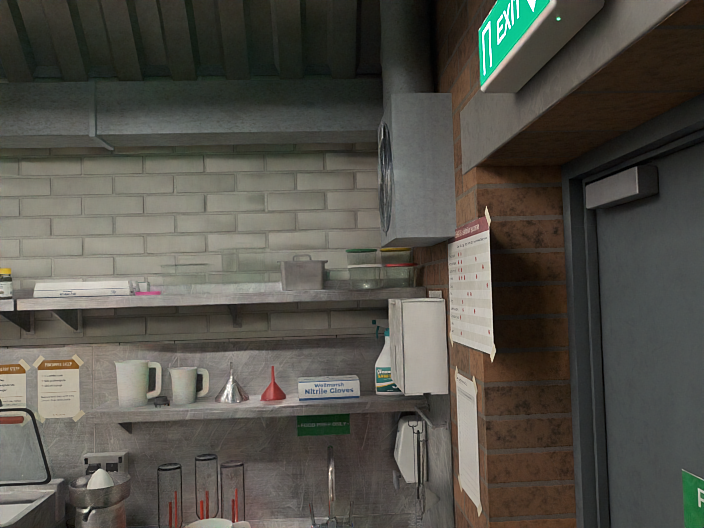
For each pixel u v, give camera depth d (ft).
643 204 3.958
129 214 7.745
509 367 4.703
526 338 4.719
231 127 6.892
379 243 7.889
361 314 7.841
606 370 4.529
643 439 4.038
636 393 4.111
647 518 4.016
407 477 7.123
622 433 4.316
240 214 7.807
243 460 7.674
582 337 4.609
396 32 5.916
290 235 7.831
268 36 7.655
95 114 6.802
